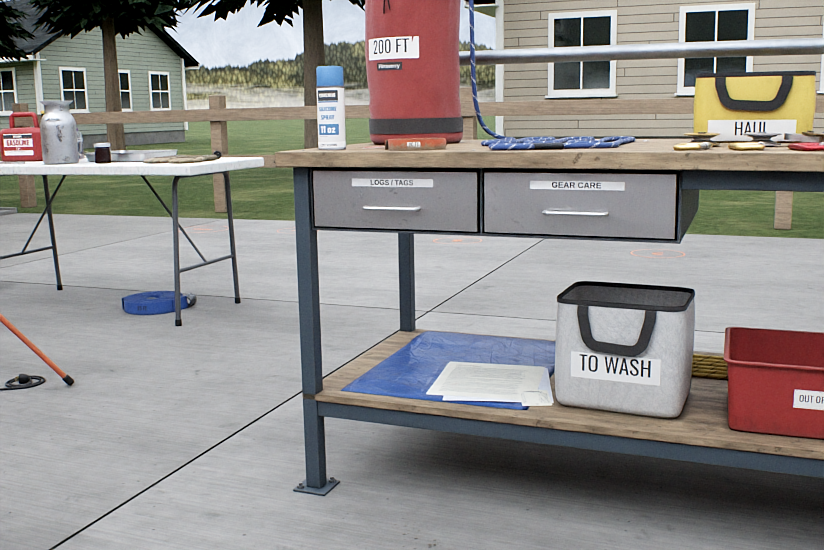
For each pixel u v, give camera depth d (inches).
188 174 146.73
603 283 84.88
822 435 70.22
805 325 147.72
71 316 165.14
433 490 86.26
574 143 74.12
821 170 63.42
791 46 86.37
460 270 204.65
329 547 75.27
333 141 81.17
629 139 85.23
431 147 77.05
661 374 75.05
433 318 157.83
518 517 80.16
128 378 125.10
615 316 75.92
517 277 194.81
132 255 236.91
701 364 91.23
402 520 80.03
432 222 77.15
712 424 74.48
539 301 170.10
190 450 97.70
